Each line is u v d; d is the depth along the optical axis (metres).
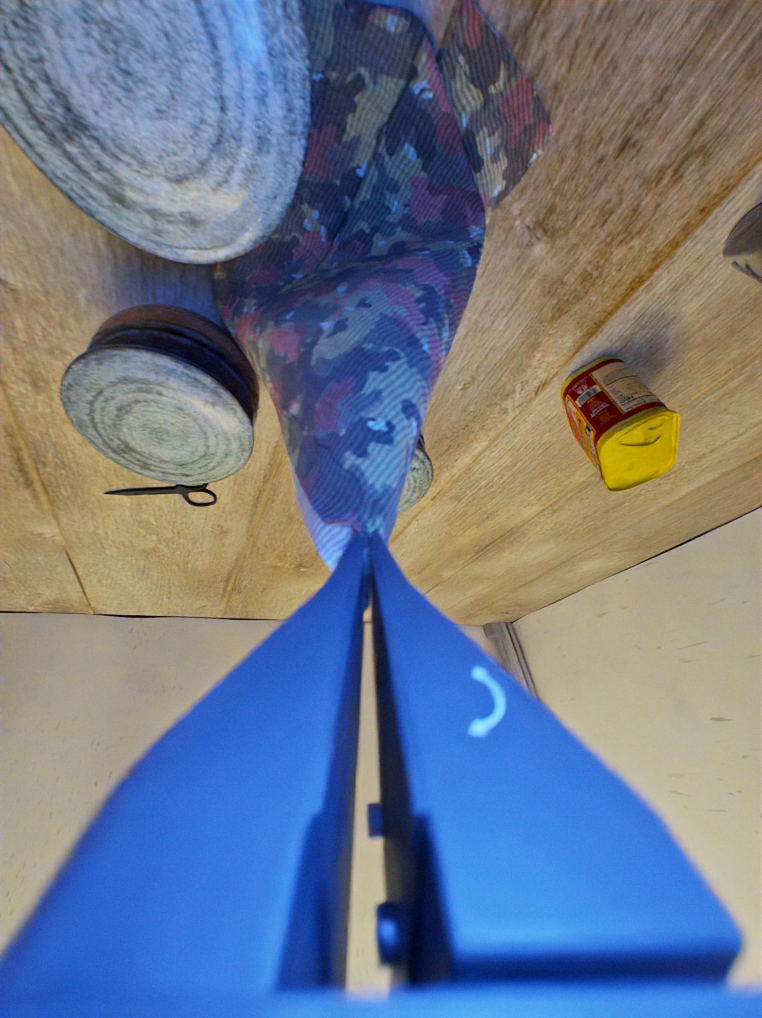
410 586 0.067
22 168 0.174
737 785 0.564
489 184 0.193
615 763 0.724
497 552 0.610
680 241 0.237
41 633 0.574
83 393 0.186
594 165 0.199
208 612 0.676
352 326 0.136
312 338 0.146
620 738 0.723
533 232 0.222
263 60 0.104
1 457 0.316
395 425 0.114
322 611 0.059
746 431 0.416
